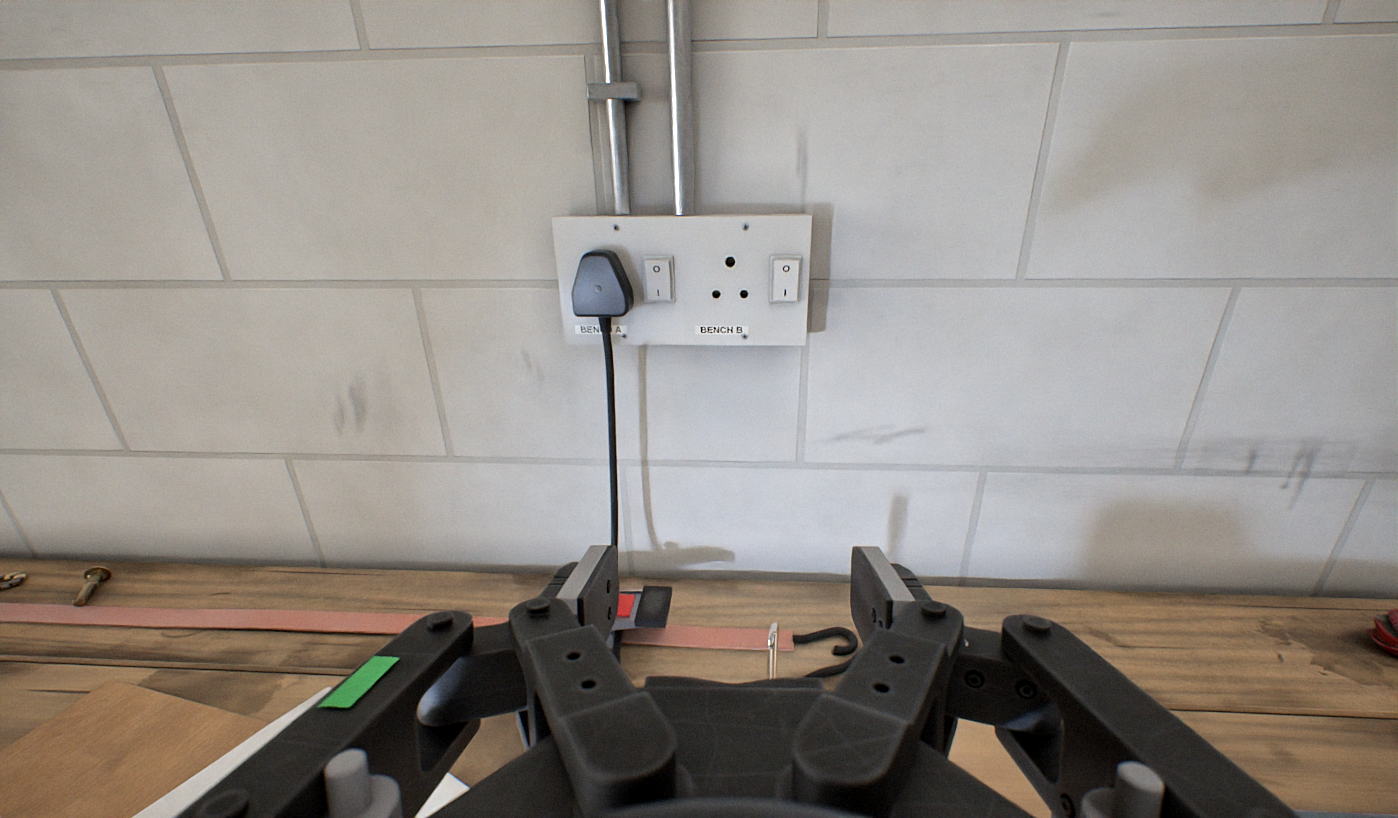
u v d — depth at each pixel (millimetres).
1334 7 454
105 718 506
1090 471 620
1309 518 626
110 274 601
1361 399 573
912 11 471
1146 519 639
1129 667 548
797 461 637
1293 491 615
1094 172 509
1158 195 513
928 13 471
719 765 79
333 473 681
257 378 638
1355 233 515
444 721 114
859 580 155
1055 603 632
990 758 463
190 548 738
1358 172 497
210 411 658
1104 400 589
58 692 535
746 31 484
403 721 95
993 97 491
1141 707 89
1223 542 644
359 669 100
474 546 710
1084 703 90
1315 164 496
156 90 529
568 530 692
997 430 609
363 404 642
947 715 116
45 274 606
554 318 591
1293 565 650
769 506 662
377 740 89
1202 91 481
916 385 595
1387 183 498
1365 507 617
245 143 543
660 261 507
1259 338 556
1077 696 92
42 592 669
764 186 530
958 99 493
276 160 547
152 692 530
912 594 139
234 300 604
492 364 614
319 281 590
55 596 662
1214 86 479
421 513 695
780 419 619
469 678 115
